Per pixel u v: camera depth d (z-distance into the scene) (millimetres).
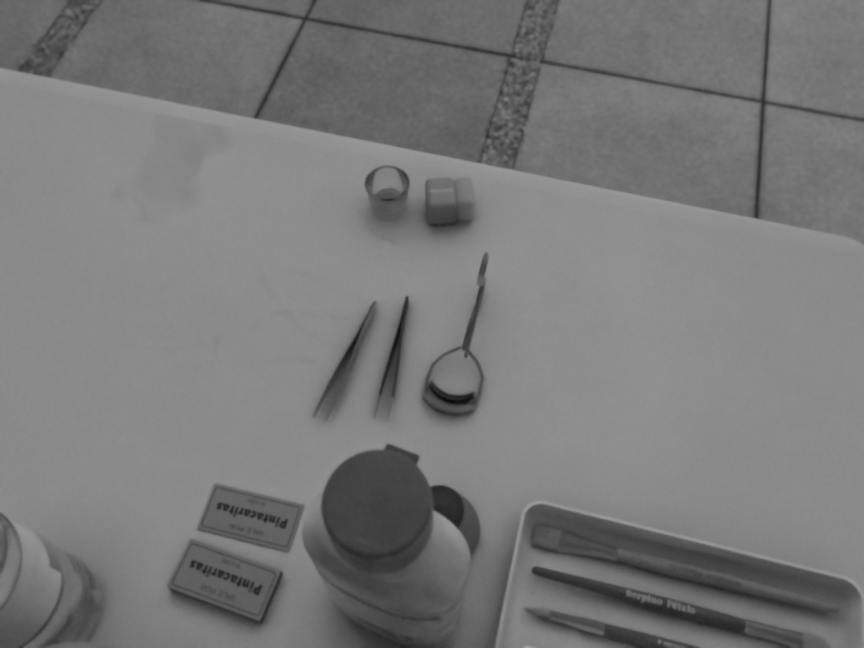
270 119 1673
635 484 492
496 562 468
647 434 509
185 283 565
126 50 1777
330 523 274
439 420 513
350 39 1799
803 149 1637
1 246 581
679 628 448
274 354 537
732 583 450
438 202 573
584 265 575
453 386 526
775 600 456
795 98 1711
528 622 449
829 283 568
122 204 601
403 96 1709
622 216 598
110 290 562
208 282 566
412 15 1839
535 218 596
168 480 492
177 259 576
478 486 491
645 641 436
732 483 493
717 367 534
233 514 481
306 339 543
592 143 1643
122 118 646
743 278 570
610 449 504
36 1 1859
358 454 287
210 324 549
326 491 280
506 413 516
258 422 512
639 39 1803
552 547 466
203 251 580
